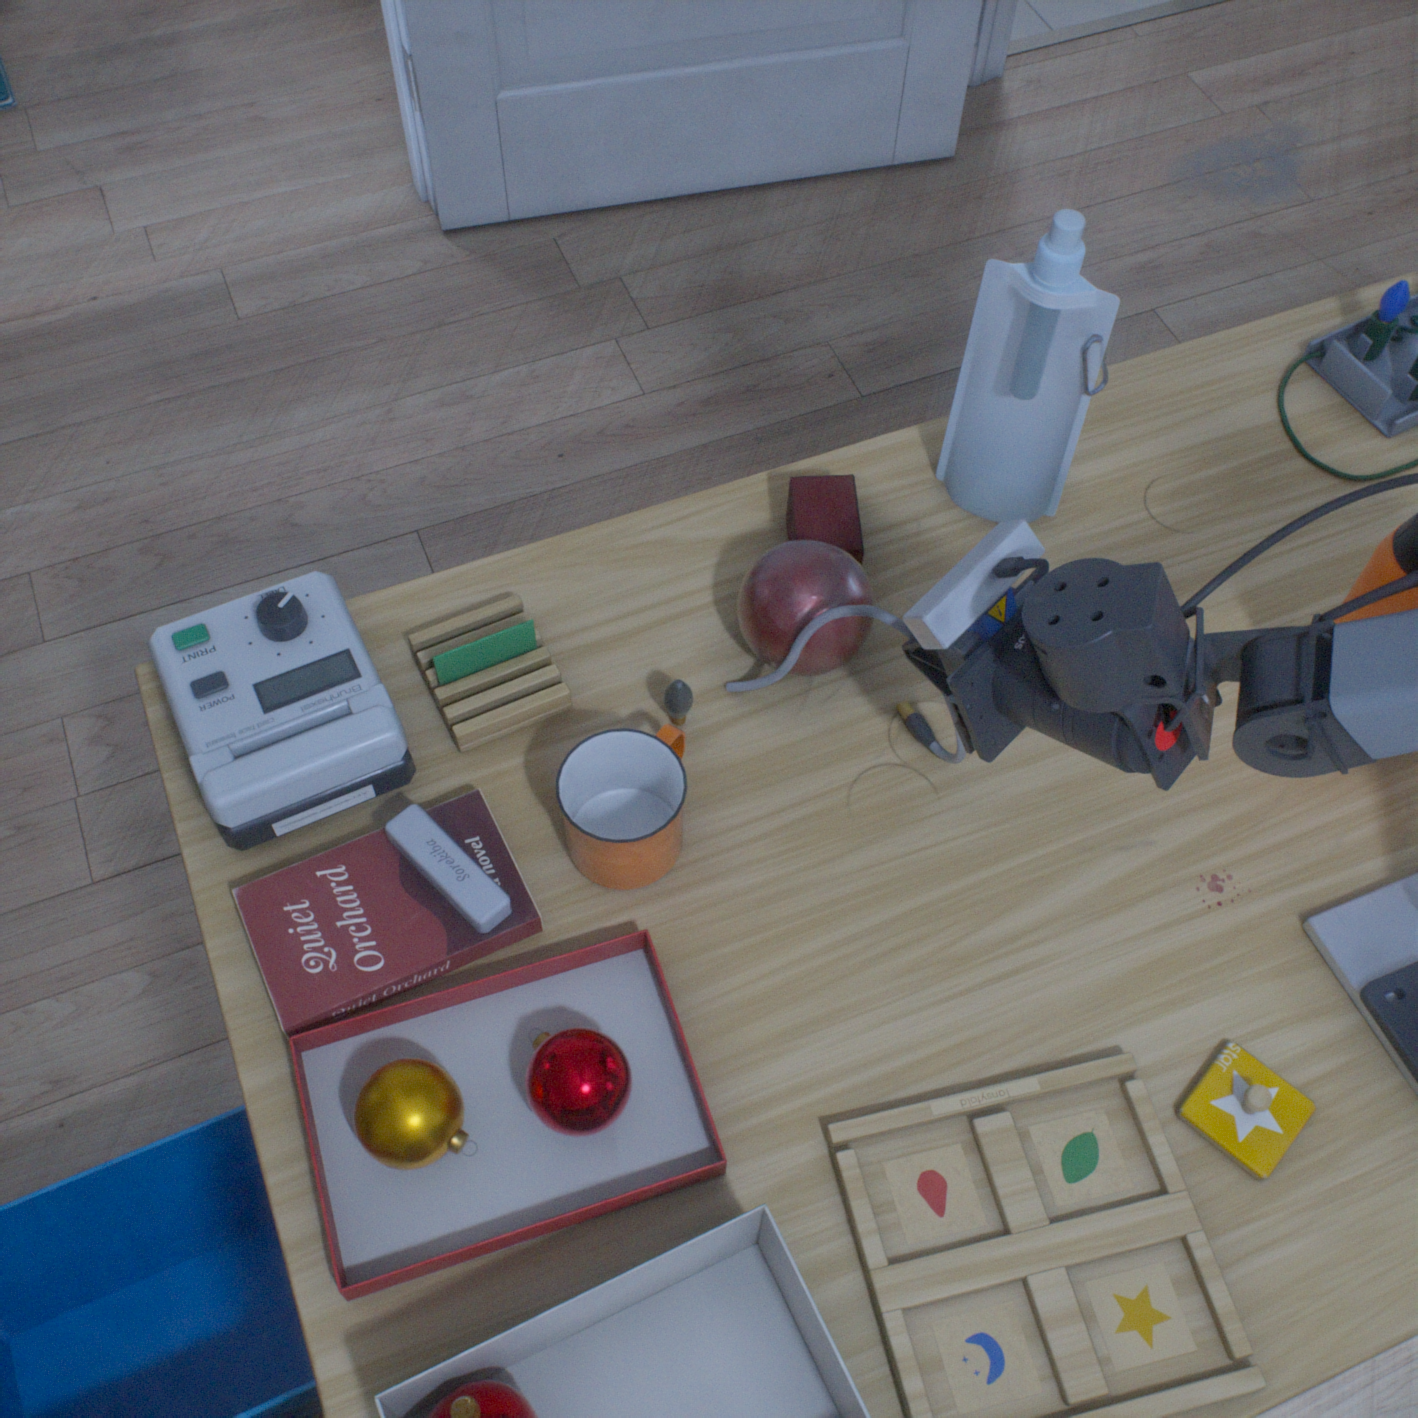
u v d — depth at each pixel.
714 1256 0.863
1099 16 2.822
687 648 1.120
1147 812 1.052
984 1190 0.902
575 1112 0.873
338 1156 0.909
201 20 2.763
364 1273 0.873
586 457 2.203
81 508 2.132
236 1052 0.946
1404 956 0.981
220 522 2.123
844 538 1.114
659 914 1.002
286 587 1.056
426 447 2.207
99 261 2.409
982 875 1.023
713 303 2.383
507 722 1.062
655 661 1.113
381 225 2.468
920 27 2.348
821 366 2.313
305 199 2.500
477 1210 0.893
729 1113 0.931
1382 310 1.246
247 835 0.997
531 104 2.296
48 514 2.125
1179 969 0.988
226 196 2.500
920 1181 0.904
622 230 2.472
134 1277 1.557
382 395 2.262
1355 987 0.970
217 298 2.369
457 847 0.981
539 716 1.077
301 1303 0.866
